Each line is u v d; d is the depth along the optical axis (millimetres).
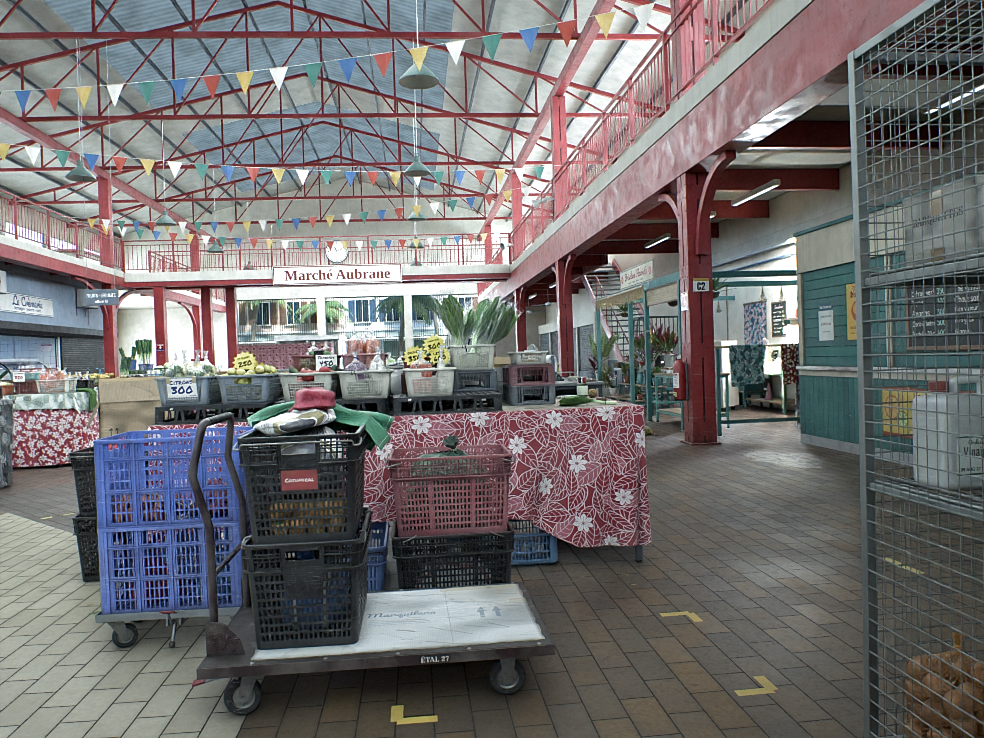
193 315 31499
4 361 19463
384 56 8834
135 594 3008
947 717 1773
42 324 19954
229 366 25134
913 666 1848
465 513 3412
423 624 2645
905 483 1952
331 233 36948
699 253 8825
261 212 36603
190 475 2411
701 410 8962
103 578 2989
